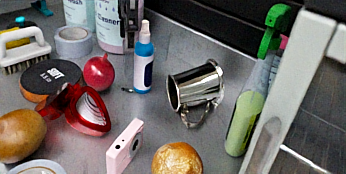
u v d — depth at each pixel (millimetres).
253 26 625
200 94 563
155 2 795
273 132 168
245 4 616
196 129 555
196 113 598
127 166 454
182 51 777
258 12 603
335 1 155
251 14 616
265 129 170
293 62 184
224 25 672
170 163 402
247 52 674
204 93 566
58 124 508
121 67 706
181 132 541
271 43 404
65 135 489
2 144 385
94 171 437
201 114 597
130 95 614
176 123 561
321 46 168
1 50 583
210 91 571
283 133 210
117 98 598
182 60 788
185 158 408
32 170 375
